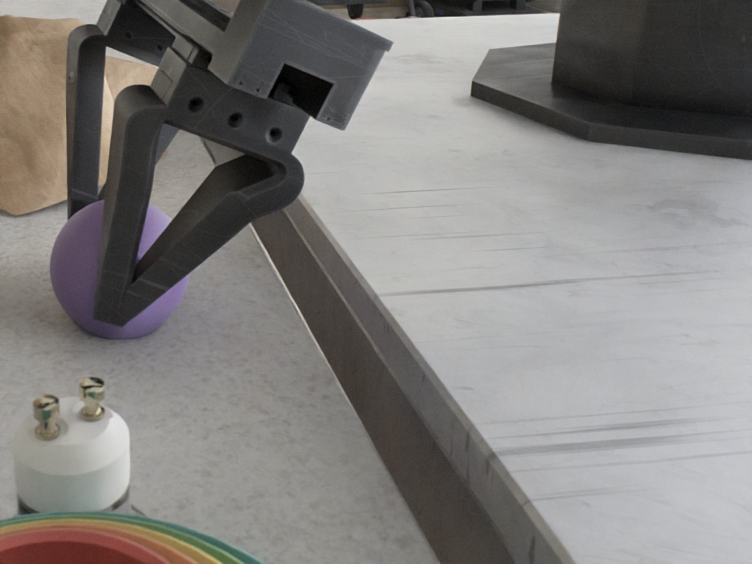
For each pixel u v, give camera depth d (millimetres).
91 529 127
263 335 294
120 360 281
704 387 235
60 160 404
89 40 307
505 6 3853
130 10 307
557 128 442
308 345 288
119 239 253
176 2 260
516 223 335
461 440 225
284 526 212
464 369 244
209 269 340
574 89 478
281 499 221
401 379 263
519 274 296
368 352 296
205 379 270
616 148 414
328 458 235
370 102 490
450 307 276
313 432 246
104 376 273
